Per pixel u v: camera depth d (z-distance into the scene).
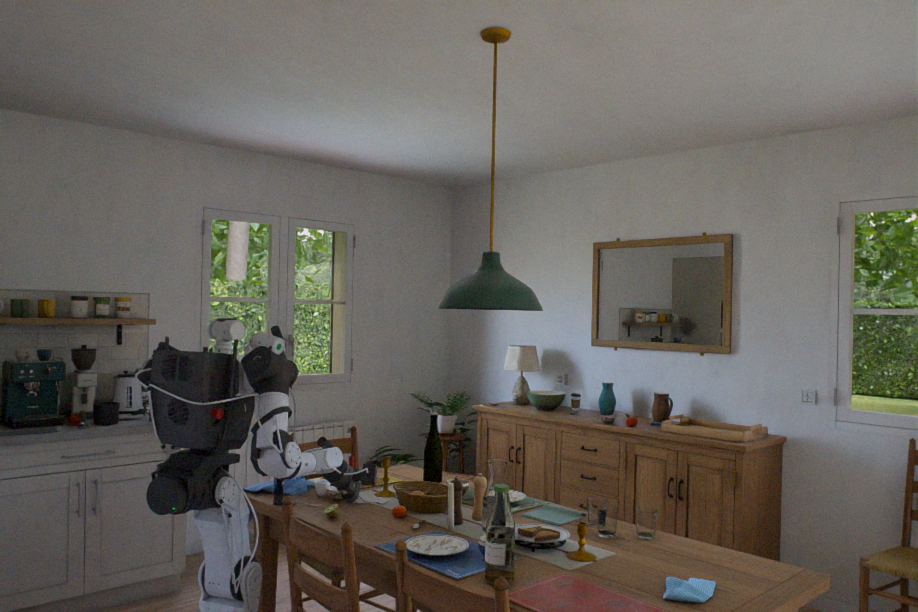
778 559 3.896
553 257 5.112
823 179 3.801
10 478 3.261
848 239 3.707
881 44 2.604
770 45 2.648
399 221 5.523
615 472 4.137
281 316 4.851
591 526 2.626
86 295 4.015
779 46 2.655
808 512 3.823
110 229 4.105
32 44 2.788
